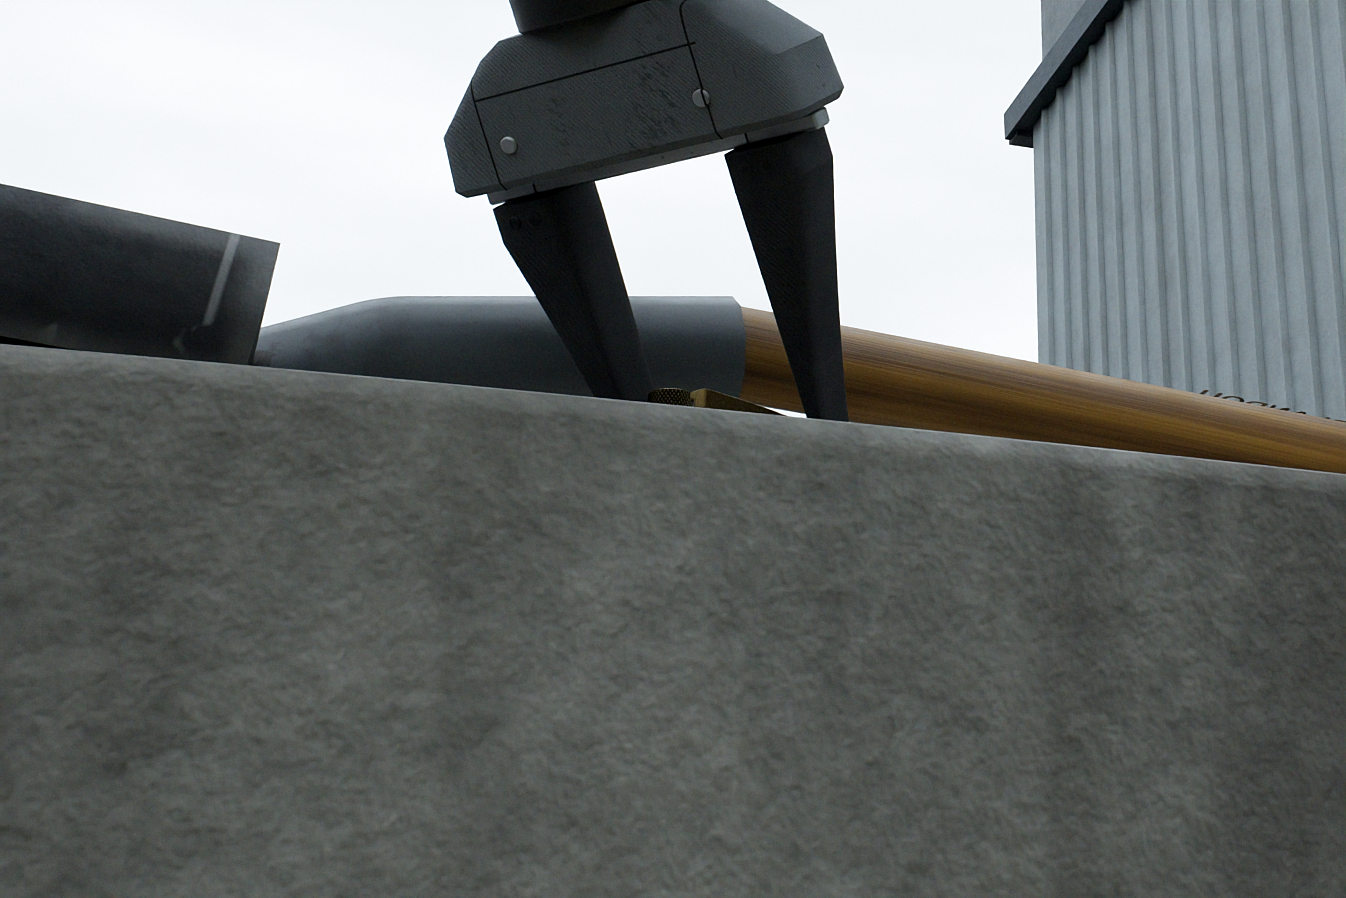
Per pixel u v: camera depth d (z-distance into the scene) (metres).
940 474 0.656
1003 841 0.616
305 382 0.606
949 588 0.641
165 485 0.580
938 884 0.604
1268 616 0.673
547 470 0.615
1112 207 14.629
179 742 0.556
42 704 0.550
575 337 0.730
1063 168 15.570
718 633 0.613
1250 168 12.721
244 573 0.577
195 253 0.640
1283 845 0.644
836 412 0.716
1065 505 0.665
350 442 0.601
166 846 0.546
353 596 0.584
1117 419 0.836
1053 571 0.655
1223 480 0.689
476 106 0.715
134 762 0.551
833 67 0.706
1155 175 13.975
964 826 0.614
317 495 0.592
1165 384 13.349
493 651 0.590
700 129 0.687
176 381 0.593
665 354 0.782
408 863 0.562
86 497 0.573
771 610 0.620
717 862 0.587
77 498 0.572
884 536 0.641
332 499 0.593
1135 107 14.505
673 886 0.581
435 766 0.573
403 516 0.597
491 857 0.569
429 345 0.755
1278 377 12.007
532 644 0.594
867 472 0.648
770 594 0.622
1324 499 0.697
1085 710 0.640
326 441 0.599
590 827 0.580
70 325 0.624
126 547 0.571
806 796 0.602
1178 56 13.956
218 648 0.568
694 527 0.623
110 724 0.553
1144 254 14.003
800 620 0.622
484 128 0.715
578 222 0.731
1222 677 0.659
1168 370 13.382
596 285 0.732
